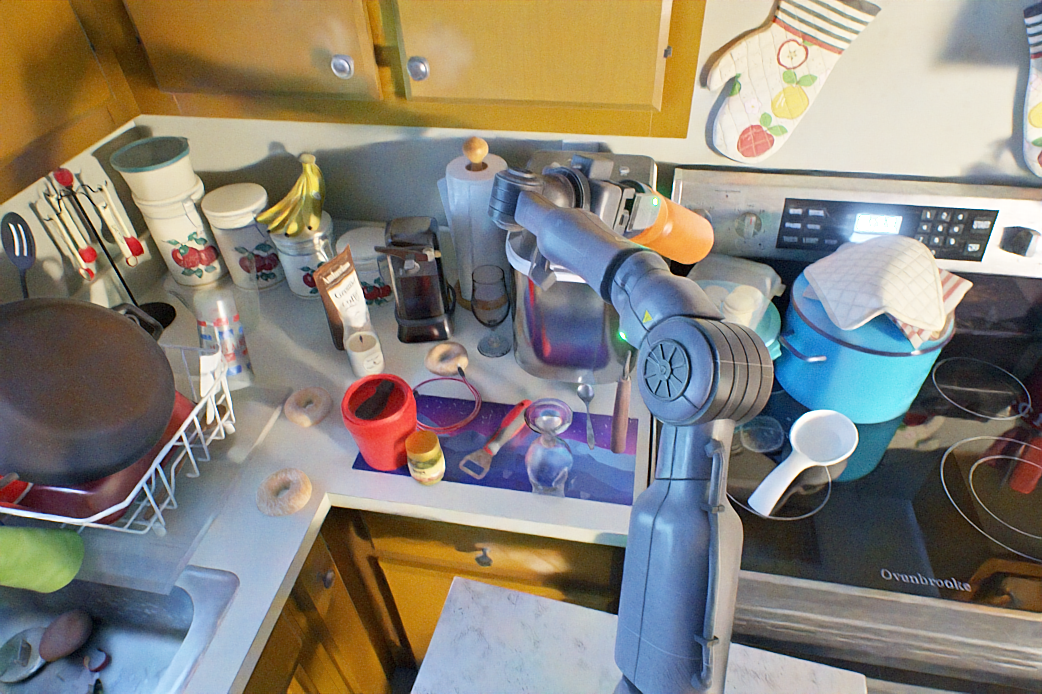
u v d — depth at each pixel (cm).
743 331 41.4
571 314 105.3
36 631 103.0
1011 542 91.2
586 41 80.5
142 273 142.5
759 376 40.2
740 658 81.4
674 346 39.9
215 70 92.1
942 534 92.5
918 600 85.5
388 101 92.7
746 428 108.4
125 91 98.2
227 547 95.2
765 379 40.5
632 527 43.0
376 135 130.4
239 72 91.7
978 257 113.8
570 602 115.9
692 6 77.5
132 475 97.7
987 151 111.4
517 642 83.8
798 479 100.4
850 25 100.7
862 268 102.7
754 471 101.8
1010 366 117.3
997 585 86.6
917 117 109.8
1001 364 117.8
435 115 92.9
